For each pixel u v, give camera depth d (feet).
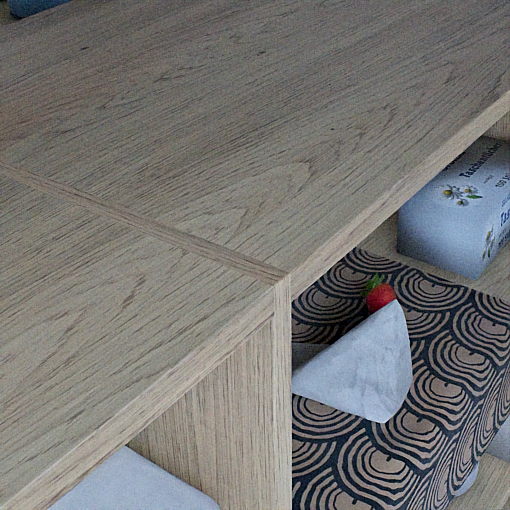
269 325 1.872
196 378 1.678
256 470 2.057
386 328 2.915
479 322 3.312
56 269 1.916
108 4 3.742
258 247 1.970
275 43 3.191
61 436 1.461
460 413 2.970
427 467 2.802
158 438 2.262
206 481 2.194
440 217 3.576
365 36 3.242
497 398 3.299
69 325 1.736
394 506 2.640
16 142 2.515
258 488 2.074
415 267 3.664
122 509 2.034
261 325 1.828
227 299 1.799
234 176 2.274
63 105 2.745
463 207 3.557
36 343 1.686
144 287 1.846
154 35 3.326
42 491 1.390
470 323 3.309
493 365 3.166
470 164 3.896
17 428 1.478
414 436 2.791
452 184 3.733
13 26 3.541
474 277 3.564
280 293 1.862
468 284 3.541
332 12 3.518
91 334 1.708
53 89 2.874
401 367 2.978
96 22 3.515
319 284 3.574
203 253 1.955
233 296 1.808
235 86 2.826
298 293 1.924
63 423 1.489
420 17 3.448
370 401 2.875
